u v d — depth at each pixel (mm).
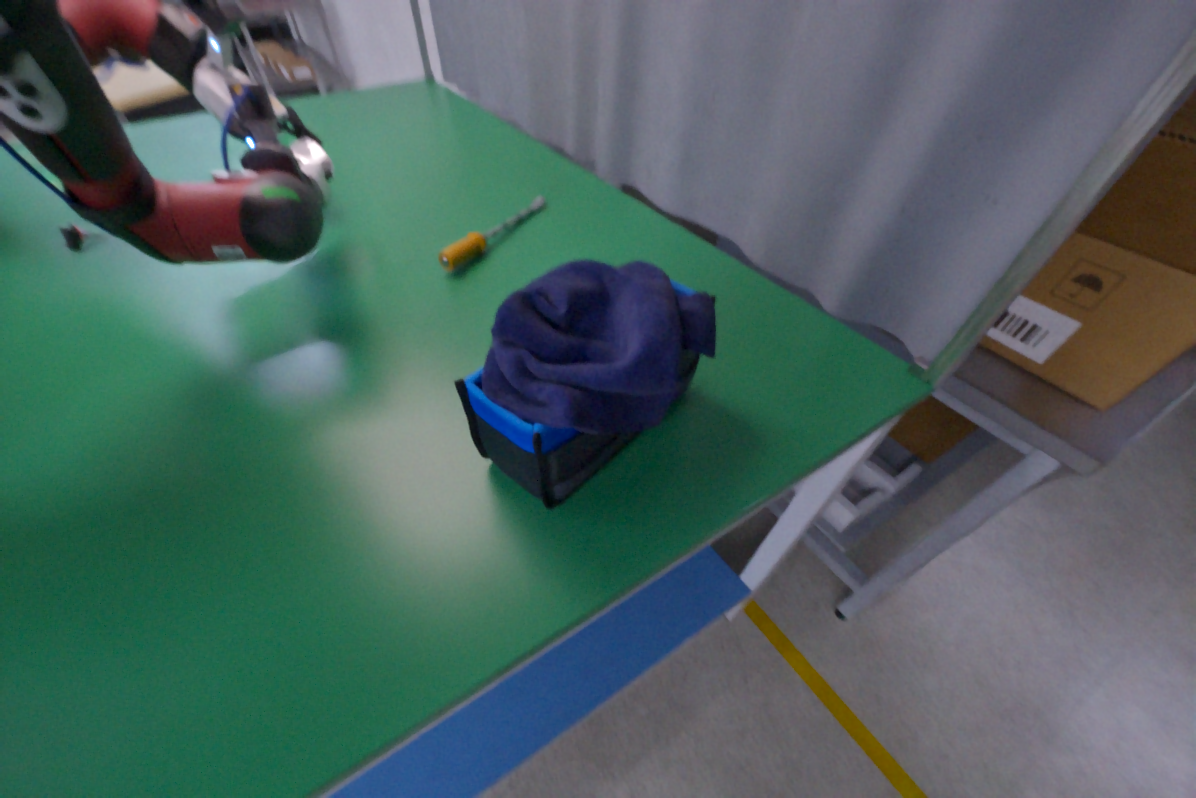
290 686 380
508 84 1203
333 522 476
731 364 629
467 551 456
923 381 608
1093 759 1105
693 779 1080
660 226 874
